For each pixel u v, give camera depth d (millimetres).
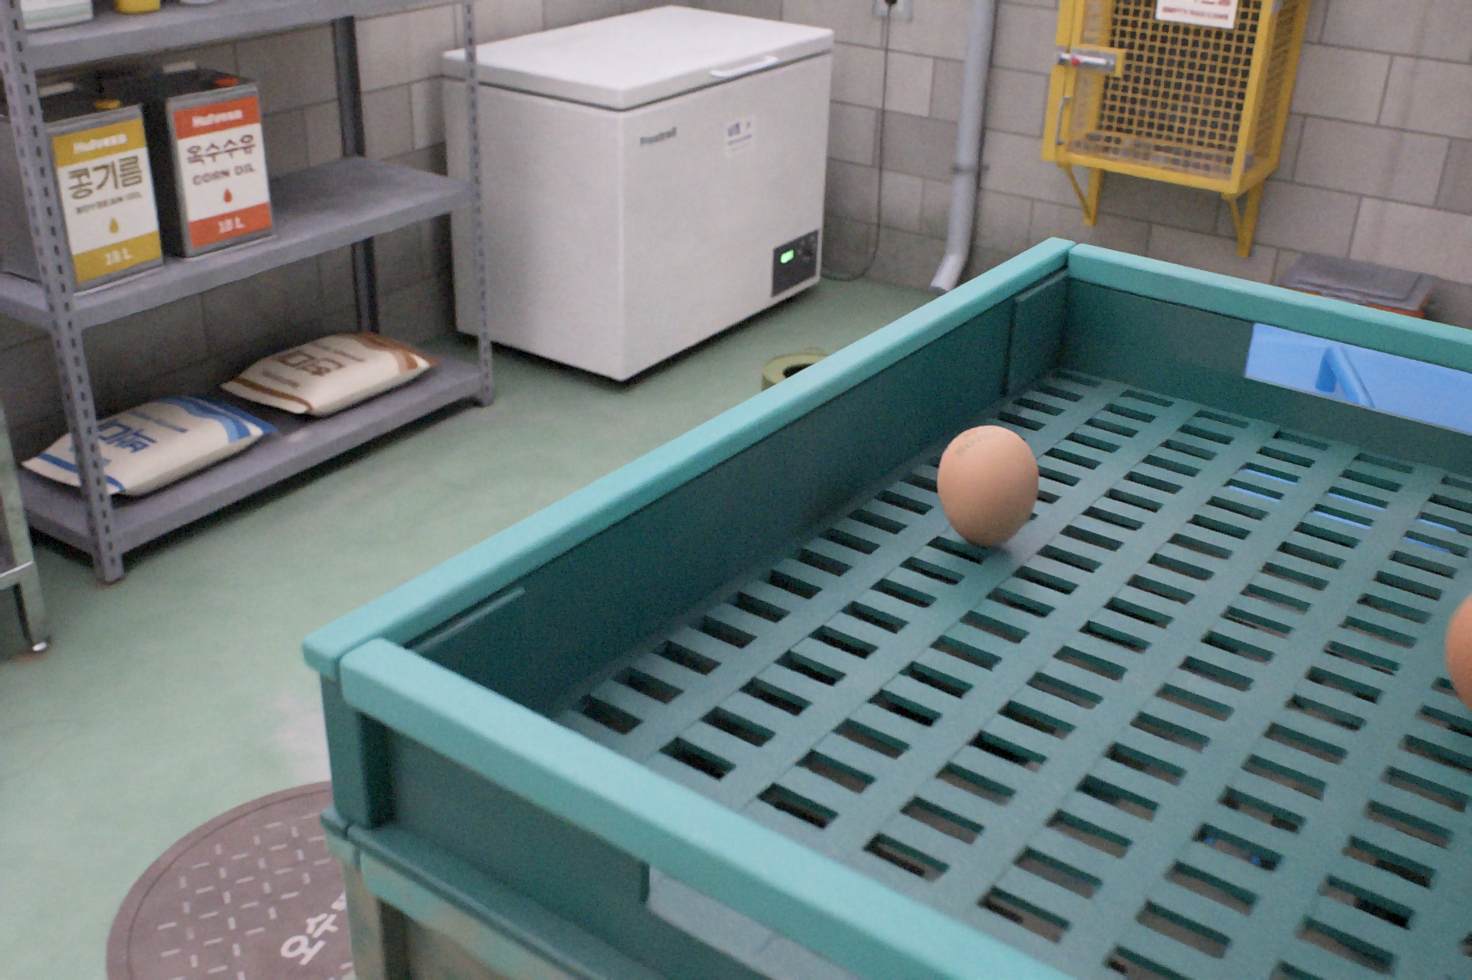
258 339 4177
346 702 480
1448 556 695
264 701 3013
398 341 4452
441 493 3830
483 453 4043
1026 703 580
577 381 4495
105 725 2927
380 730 490
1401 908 488
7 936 2423
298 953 2406
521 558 531
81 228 3160
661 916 440
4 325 3531
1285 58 4339
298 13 3387
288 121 4055
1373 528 716
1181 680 598
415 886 491
